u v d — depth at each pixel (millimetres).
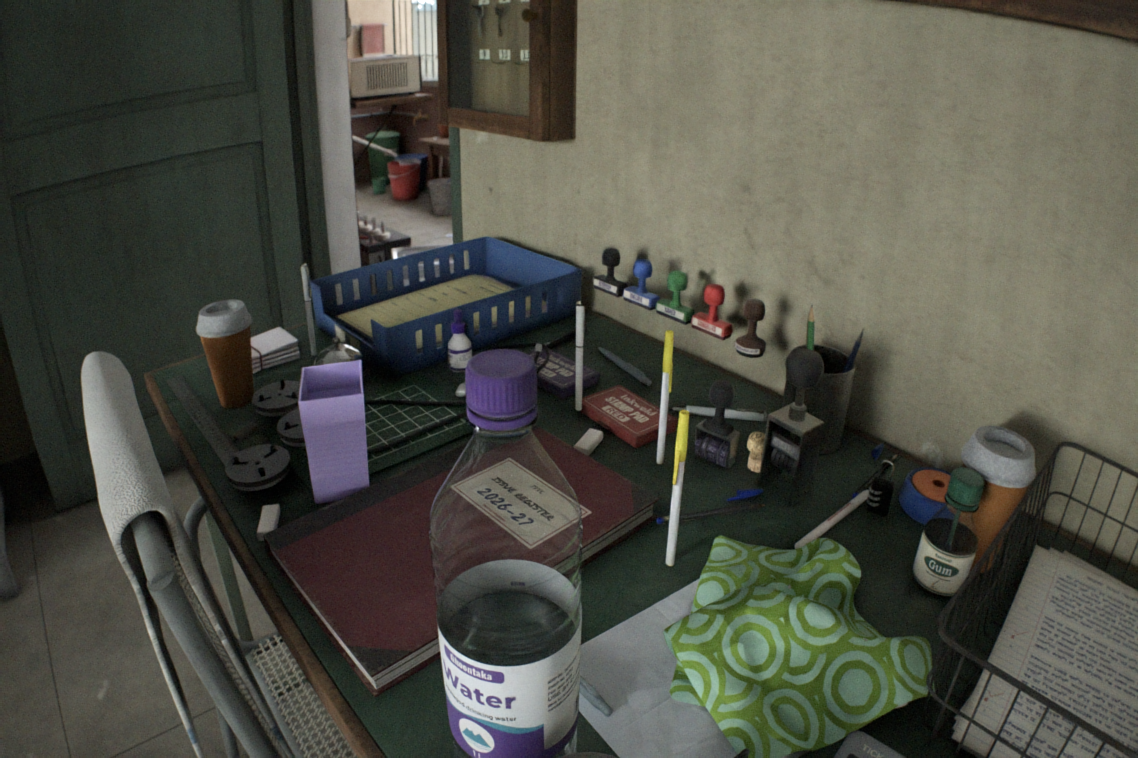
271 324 2278
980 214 694
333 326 1098
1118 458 634
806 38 792
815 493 763
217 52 1856
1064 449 682
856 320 855
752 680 513
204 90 1876
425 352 1010
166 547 470
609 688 535
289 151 2114
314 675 536
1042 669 508
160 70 1763
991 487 594
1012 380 714
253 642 1017
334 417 693
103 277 1850
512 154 1292
